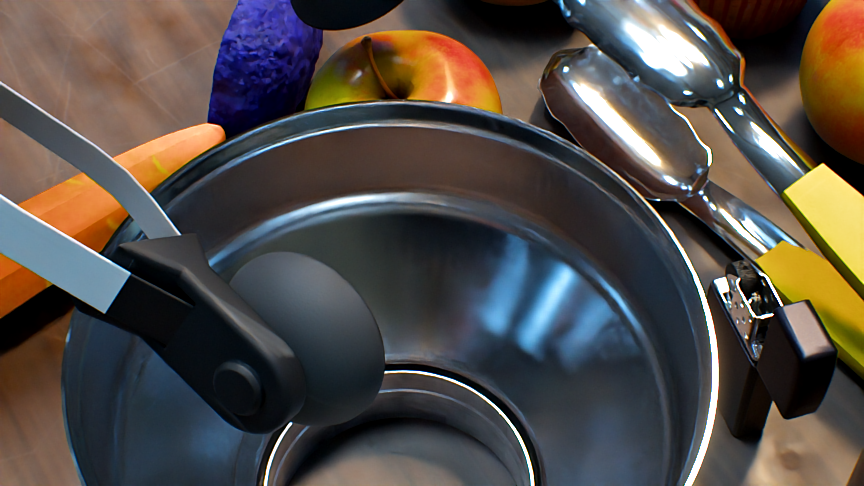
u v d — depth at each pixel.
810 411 0.403
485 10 0.543
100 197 0.464
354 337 0.321
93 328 0.364
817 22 0.480
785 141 0.445
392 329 0.428
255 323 0.314
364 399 0.329
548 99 0.505
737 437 0.446
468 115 0.394
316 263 0.324
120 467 0.378
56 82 0.525
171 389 0.399
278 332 0.321
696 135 0.502
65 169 0.504
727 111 0.447
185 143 0.477
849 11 0.469
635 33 0.454
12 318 0.472
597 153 0.498
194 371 0.322
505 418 0.421
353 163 0.409
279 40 0.484
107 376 0.379
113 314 0.320
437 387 0.434
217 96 0.489
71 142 0.335
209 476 0.398
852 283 0.430
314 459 0.444
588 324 0.408
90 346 0.362
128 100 0.521
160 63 0.530
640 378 0.395
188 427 0.400
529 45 0.533
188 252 0.317
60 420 0.452
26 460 0.445
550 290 0.415
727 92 0.447
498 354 0.423
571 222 0.404
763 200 0.495
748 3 0.512
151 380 0.396
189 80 0.526
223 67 0.481
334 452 0.445
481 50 0.532
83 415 0.350
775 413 0.451
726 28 0.526
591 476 0.395
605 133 0.507
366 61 0.457
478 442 0.446
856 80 0.462
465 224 0.421
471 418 0.439
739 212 0.485
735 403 0.436
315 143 0.399
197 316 0.316
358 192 0.419
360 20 0.452
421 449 0.445
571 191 0.394
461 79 0.453
